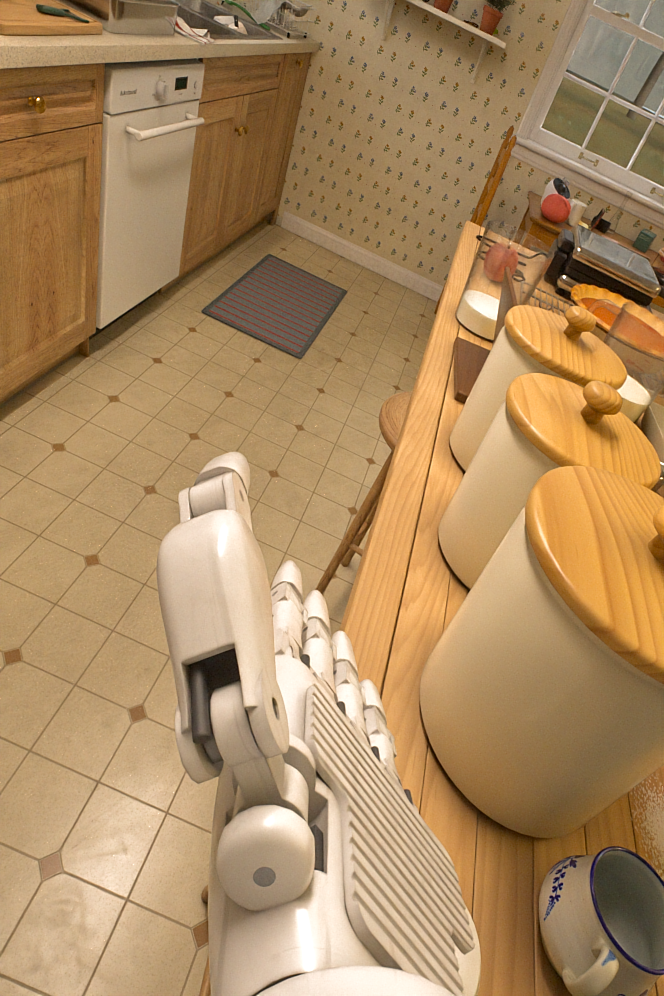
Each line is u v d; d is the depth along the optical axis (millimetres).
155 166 1983
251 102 2590
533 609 317
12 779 1121
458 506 535
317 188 3495
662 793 453
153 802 1176
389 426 1267
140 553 1586
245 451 2034
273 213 3576
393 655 457
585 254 1247
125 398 2011
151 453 1868
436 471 656
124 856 1096
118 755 1215
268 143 2993
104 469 1752
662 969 293
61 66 1413
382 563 524
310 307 2986
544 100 3051
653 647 281
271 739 102
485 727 358
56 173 1544
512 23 2872
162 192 2096
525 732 337
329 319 2983
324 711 144
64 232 1662
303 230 3634
